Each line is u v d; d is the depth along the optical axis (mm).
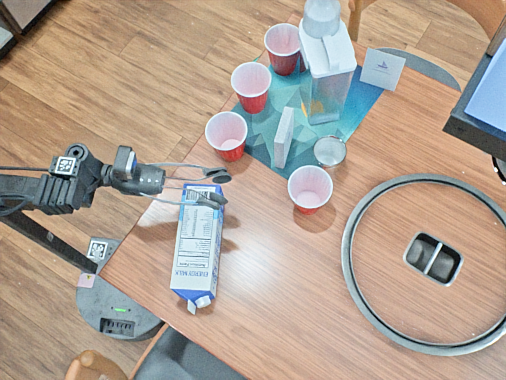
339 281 1046
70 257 1472
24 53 2233
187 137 2035
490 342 987
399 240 1075
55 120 2092
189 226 1019
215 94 2109
